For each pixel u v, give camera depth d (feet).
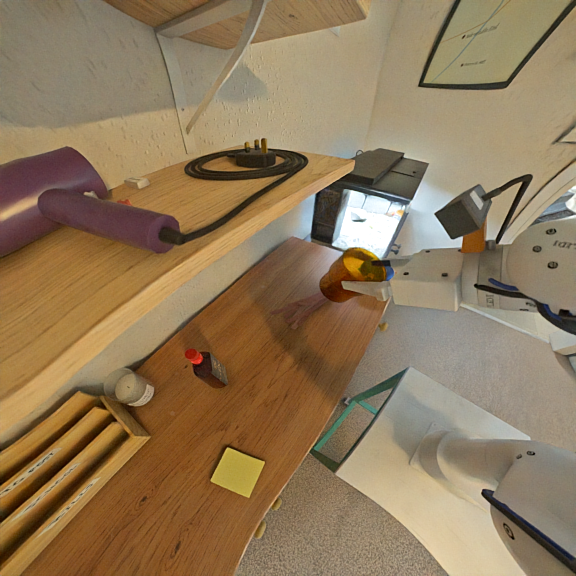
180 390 1.422
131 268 0.464
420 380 1.653
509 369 3.769
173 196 0.745
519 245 0.417
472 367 3.893
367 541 2.141
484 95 2.154
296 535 2.184
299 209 2.691
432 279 0.660
